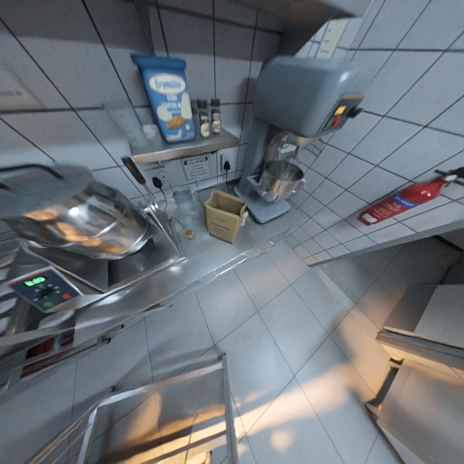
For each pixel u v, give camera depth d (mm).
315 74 315
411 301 1292
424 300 1225
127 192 671
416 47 509
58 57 314
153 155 430
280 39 493
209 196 827
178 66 333
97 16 299
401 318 1195
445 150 541
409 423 742
